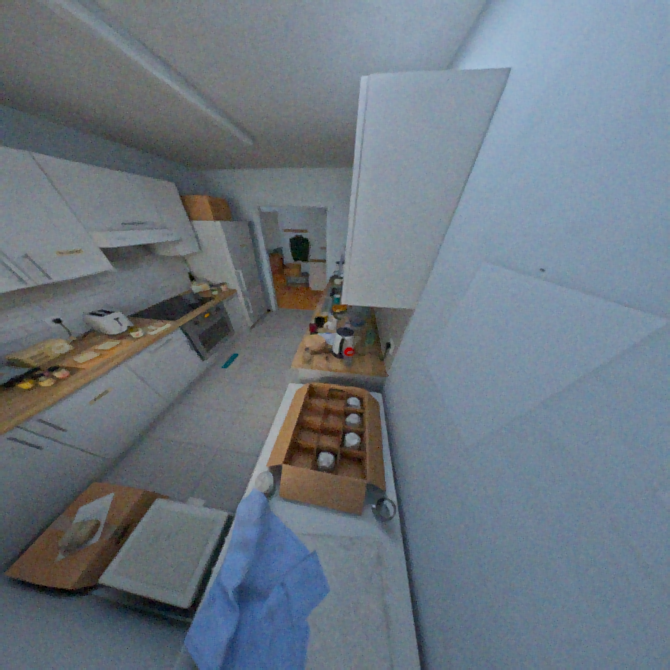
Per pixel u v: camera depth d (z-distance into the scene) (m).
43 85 0.822
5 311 1.046
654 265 0.172
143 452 1.360
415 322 0.771
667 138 0.171
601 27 0.229
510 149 0.360
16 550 0.838
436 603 0.418
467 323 0.438
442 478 0.460
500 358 0.336
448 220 0.563
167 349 1.526
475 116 0.422
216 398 1.803
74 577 0.723
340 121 1.111
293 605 0.475
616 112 0.208
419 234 0.599
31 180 0.913
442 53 0.640
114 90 0.856
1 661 0.431
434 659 0.399
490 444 0.334
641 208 0.184
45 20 0.547
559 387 0.239
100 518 0.872
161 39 0.608
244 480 1.229
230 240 2.060
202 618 0.421
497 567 0.288
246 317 2.669
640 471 0.166
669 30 0.174
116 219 1.275
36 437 0.872
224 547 0.571
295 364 1.146
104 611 0.690
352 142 1.409
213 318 1.983
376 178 0.522
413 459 0.634
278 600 0.481
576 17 0.259
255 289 2.763
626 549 0.167
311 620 0.461
